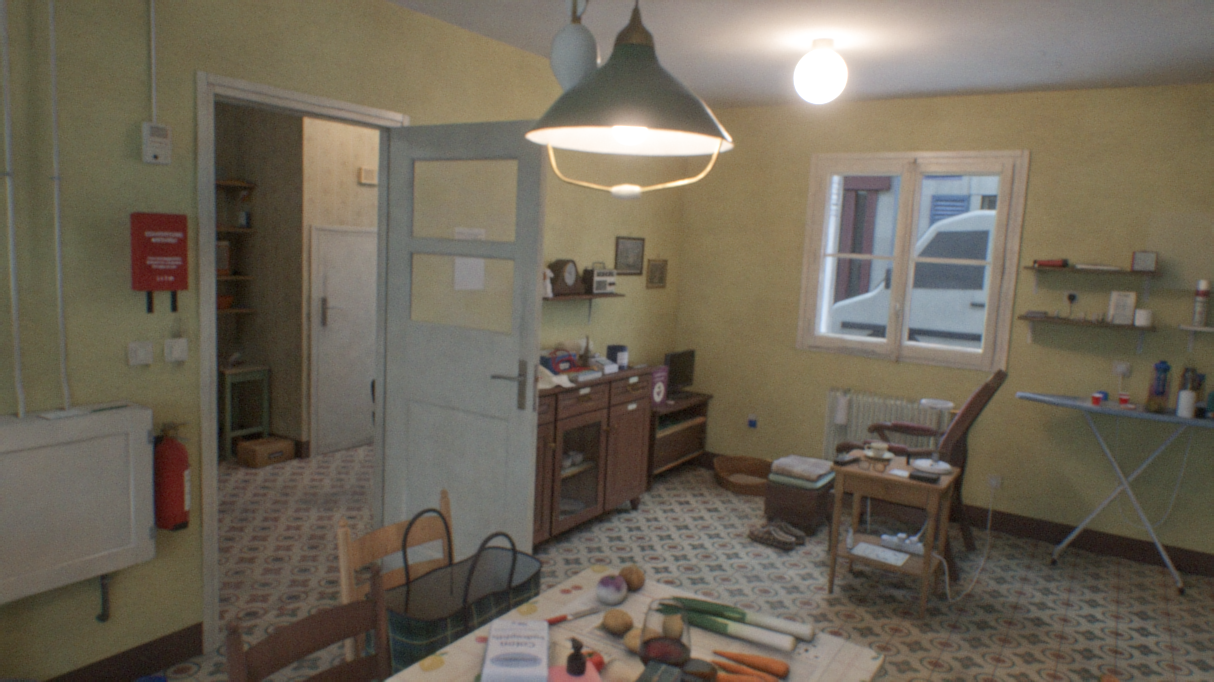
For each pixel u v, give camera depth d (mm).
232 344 5797
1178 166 4135
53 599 2508
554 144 1429
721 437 5695
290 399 5519
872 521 4814
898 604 3681
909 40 3534
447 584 2041
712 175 5583
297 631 1527
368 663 1648
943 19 3199
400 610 1920
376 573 1658
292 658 1516
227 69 2795
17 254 2326
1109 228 4322
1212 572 4183
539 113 4254
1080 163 4373
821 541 4437
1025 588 3934
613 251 5009
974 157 4652
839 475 3681
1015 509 4680
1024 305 4575
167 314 2712
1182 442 4214
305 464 5389
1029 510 4640
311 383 5480
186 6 2653
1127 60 3681
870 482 3606
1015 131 4534
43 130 2347
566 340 4688
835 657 1677
